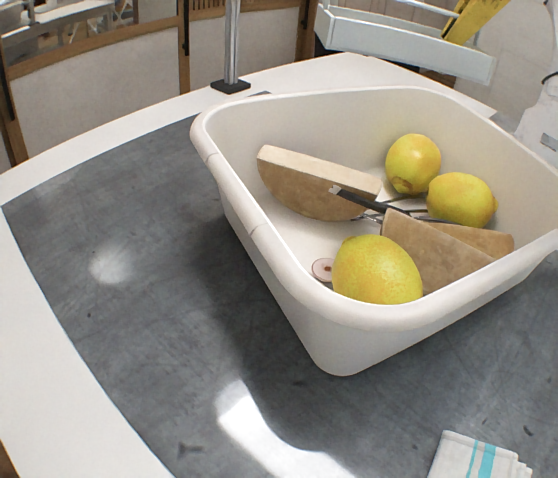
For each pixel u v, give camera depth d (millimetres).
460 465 266
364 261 331
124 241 430
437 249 380
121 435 281
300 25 1930
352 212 441
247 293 392
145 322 358
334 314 225
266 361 340
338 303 226
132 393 306
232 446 283
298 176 428
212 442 284
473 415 308
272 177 444
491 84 1391
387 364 345
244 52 1790
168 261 414
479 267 365
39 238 423
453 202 436
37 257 401
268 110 427
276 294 358
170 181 513
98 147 577
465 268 368
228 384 322
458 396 322
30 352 321
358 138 507
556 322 386
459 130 491
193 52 1577
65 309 357
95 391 305
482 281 246
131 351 334
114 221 452
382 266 324
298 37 1979
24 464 244
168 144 581
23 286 374
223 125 408
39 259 400
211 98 718
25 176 518
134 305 370
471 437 293
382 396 322
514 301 406
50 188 493
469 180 437
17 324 340
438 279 370
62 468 250
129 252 418
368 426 302
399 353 354
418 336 326
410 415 309
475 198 428
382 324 221
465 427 300
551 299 411
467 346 361
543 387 326
